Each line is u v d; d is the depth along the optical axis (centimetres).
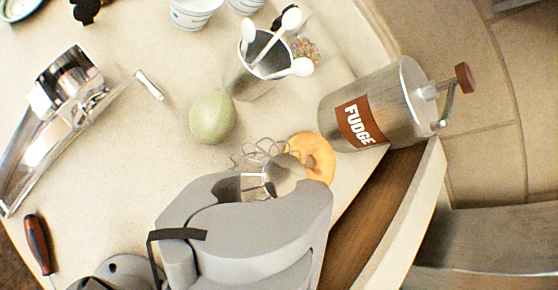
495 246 25.6
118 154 23.0
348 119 33.6
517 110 26.0
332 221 37.7
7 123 14.5
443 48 32.7
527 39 18.9
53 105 13.8
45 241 15.0
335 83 45.1
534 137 24.6
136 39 26.1
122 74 24.5
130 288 16.0
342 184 40.6
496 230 27.9
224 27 34.0
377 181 46.2
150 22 27.4
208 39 32.1
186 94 28.9
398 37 38.4
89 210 19.8
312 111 40.0
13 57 15.1
